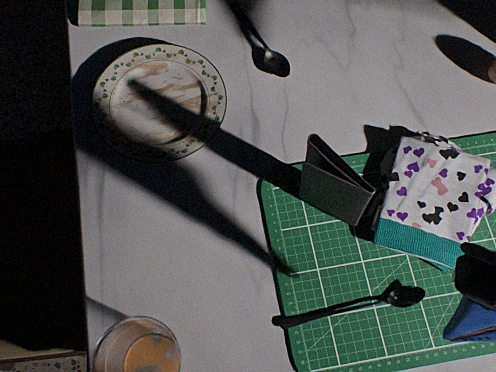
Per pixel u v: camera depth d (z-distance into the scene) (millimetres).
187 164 602
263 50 659
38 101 1498
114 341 468
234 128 619
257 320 540
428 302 546
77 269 869
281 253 563
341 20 677
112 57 653
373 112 629
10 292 855
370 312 541
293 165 600
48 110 1488
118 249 565
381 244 553
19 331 833
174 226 575
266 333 535
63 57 1553
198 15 666
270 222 575
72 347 829
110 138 598
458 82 646
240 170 600
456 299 547
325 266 558
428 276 555
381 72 650
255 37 666
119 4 666
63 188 920
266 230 575
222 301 547
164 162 586
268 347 531
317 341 530
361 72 649
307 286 550
